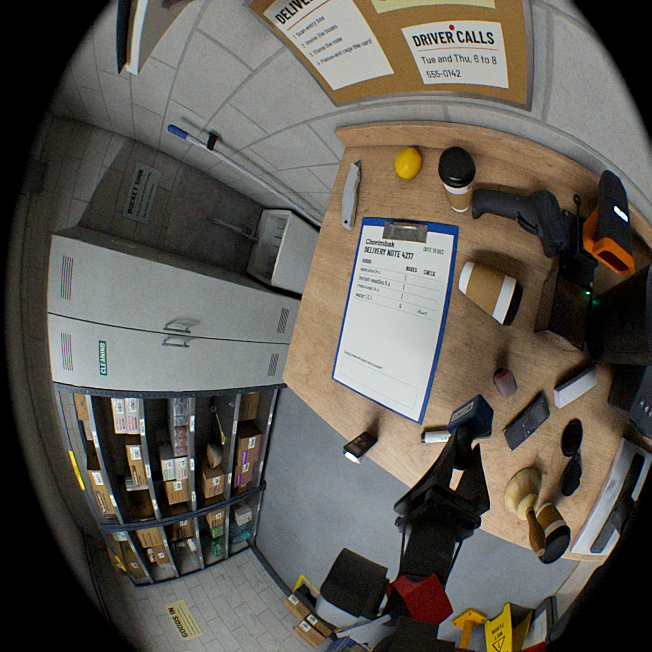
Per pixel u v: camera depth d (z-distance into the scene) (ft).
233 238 5.019
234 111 1.638
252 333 4.477
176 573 3.184
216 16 0.547
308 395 1.730
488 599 1.955
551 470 0.651
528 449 0.783
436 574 0.397
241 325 4.192
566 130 0.454
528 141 0.730
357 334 1.505
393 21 0.544
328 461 4.970
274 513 6.008
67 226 1.298
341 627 0.318
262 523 6.387
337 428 1.538
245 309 4.183
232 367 4.225
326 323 1.691
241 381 4.507
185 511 4.055
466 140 1.045
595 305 0.527
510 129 0.783
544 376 0.791
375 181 1.554
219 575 4.477
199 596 3.175
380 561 3.767
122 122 1.480
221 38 0.741
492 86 0.594
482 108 0.799
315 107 1.432
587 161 0.445
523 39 0.259
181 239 3.882
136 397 2.541
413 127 1.198
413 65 0.748
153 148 2.651
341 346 1.571
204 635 1.861
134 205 2.702
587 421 0.543
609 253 0.305
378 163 1.553
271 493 6.146
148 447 3.820
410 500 0.677
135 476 2.553
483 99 0.702
